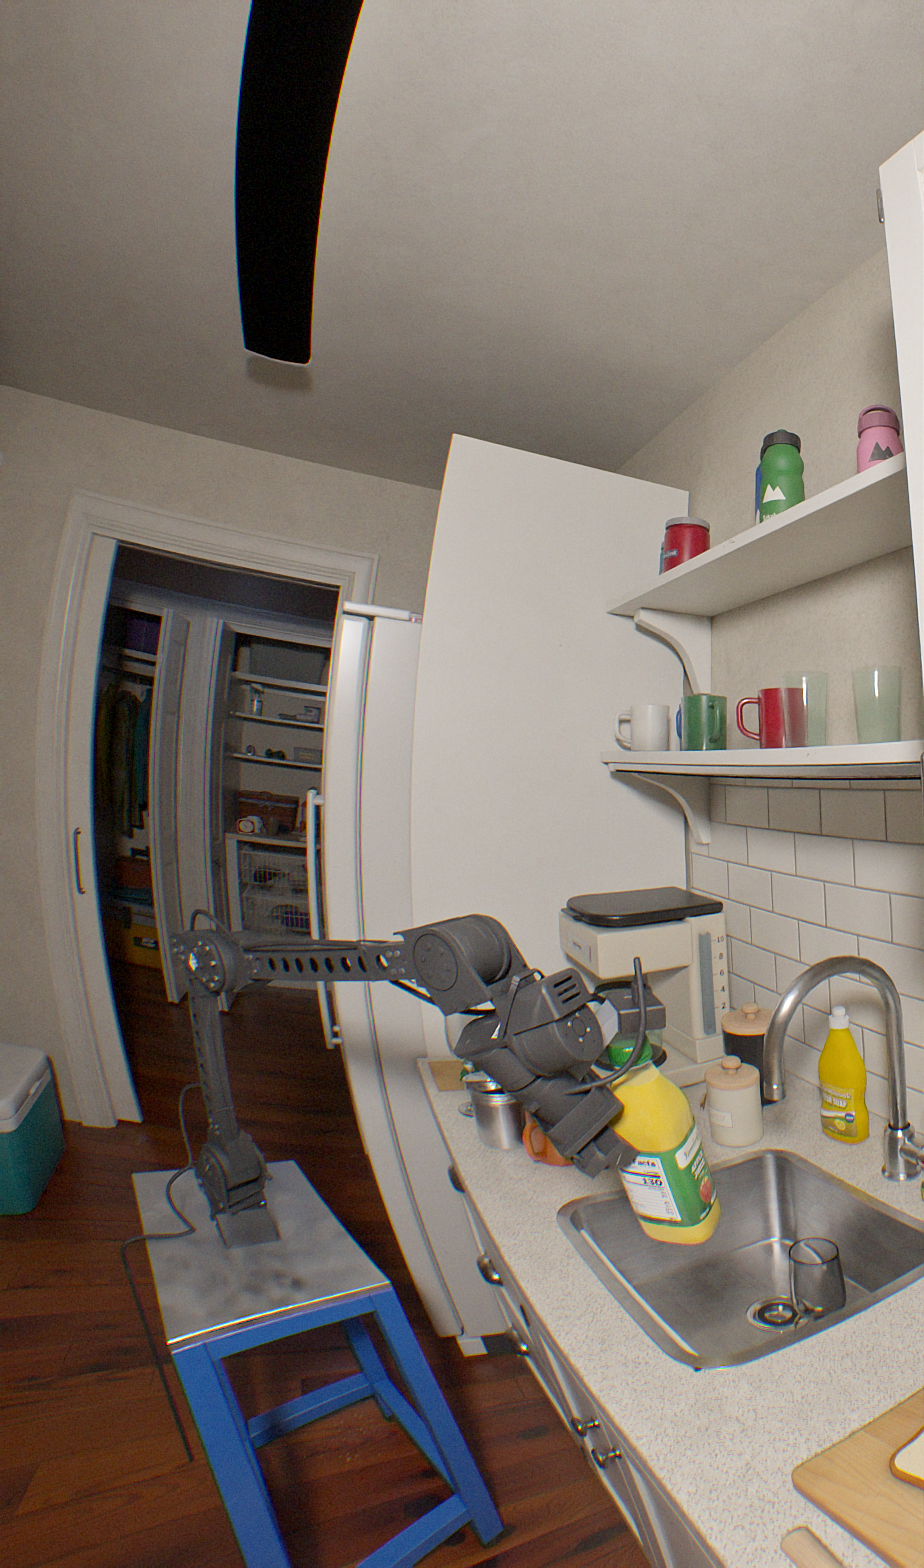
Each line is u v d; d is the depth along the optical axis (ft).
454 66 2.394
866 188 3.519
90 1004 2.339
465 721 3.622
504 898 3.417
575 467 4.635
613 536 4.704
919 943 2.725
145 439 4.590
